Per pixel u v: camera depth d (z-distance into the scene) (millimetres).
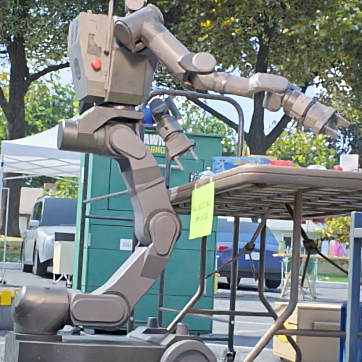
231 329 4739
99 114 3618
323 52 34006
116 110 3639
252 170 2812
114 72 3595
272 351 5826
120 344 3515
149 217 3654
